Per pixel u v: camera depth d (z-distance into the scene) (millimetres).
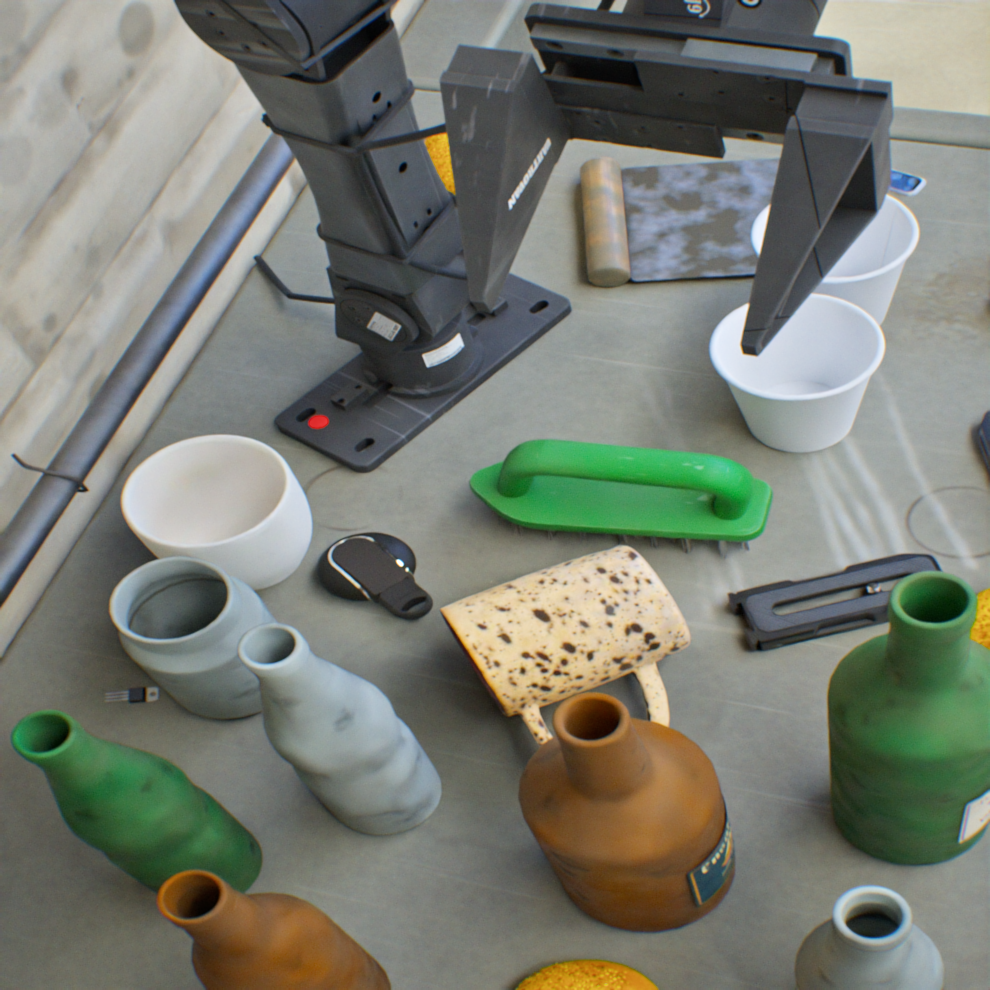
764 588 1014
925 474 1061
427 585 1060
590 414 1120
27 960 953
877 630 1003
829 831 937
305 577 1075
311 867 963
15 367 1020
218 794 997
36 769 1021
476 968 918
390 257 968
